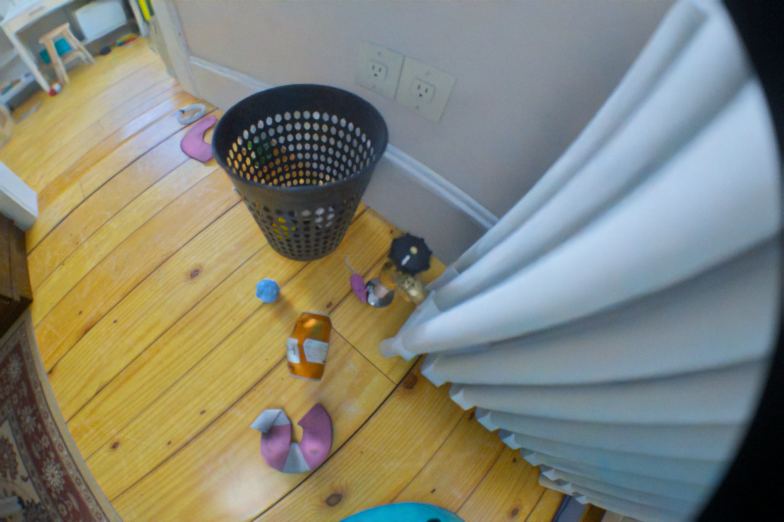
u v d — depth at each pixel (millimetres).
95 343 438
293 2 337
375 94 383
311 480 327
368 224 575
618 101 89
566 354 107
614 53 102
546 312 100
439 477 312
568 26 122
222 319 475
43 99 1269
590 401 101
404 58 294
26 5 787
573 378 101
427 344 250
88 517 233
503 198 328
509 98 229
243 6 411
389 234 561
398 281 374
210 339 455
